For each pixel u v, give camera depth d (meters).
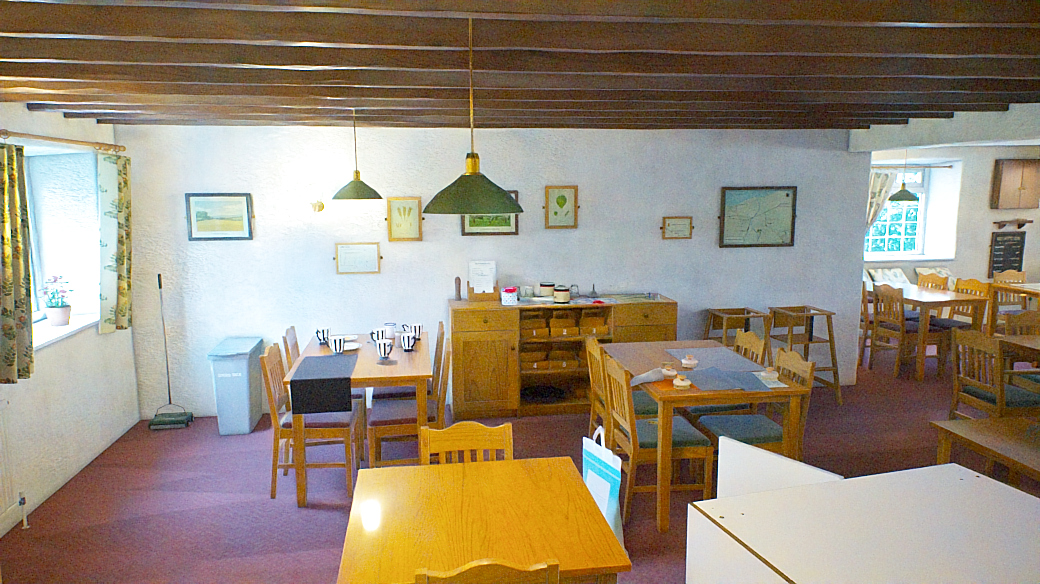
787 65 2.811
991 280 8.992
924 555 1.759
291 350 4.638
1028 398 4.444
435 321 5.742
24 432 3.935
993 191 8.788
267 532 3.717
